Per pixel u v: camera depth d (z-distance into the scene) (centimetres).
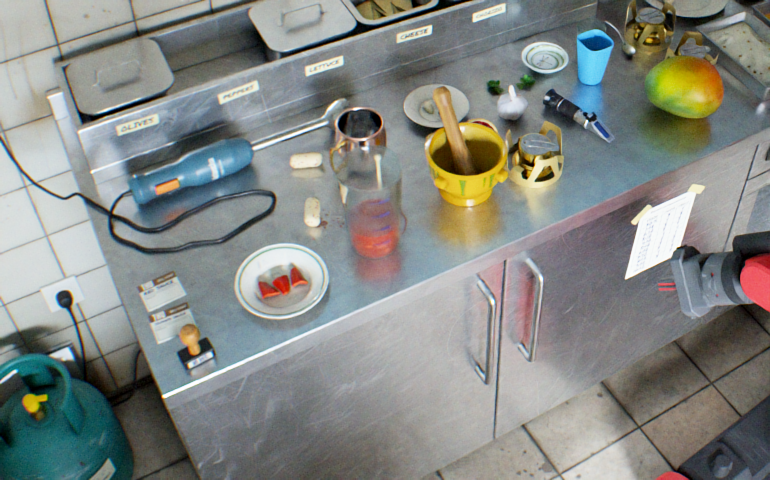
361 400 166.5
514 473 223.0
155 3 162.1
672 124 188.5
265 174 160.5
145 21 163.0
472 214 162.6
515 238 160.5
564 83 191.9
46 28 149.7
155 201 151.4
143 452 206.1
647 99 192.7
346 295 145.7
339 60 171.1
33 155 162.8
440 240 157.2
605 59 188.8
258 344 136.0
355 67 174.9
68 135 157.9
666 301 223.3
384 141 162.5
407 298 150.4
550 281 182.5
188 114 155.8
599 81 193.0
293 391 151.3
